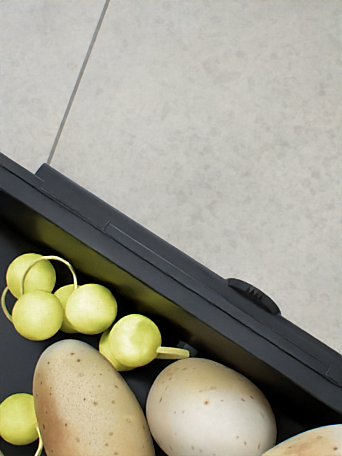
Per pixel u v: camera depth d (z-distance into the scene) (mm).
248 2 590
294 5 589
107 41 583
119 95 572
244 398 418
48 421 448
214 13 588
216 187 552
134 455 439
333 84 572
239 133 563
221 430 401
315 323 527
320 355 411
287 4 589
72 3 592
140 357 459
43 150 561
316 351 412
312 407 430
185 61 578
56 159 559
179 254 426
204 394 417
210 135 563
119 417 444
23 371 514
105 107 569
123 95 572
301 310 529
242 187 552
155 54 580
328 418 429
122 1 592
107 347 489
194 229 545
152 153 560
